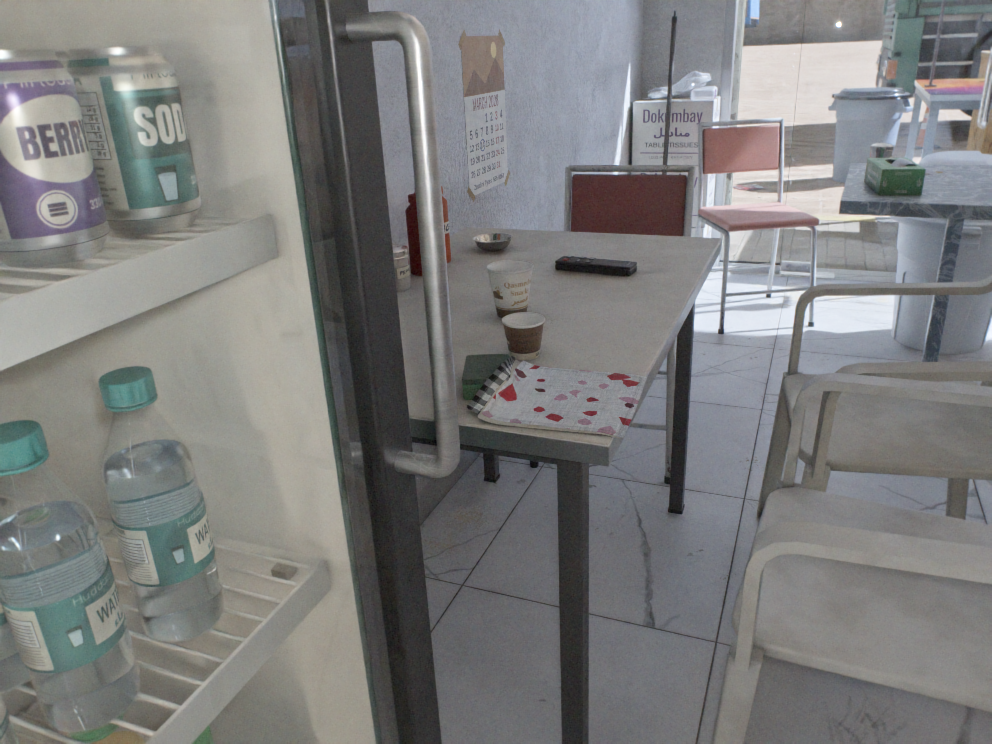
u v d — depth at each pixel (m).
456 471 2.321
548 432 0.984
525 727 1.485
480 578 1.905
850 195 2.275
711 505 2.155
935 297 2.518
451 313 1.440
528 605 1.806
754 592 0.988
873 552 0.899
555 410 1.034
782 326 3.434
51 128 0.422
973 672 1.004
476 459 2.454
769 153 3.518
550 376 1.140
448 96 2.009
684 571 1.895
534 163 2.665
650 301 1.453
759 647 1.076
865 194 2.279
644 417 2.673
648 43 3.953
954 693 0.982
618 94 3.627
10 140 0.412
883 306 3.620
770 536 0.965
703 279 1.628
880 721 1.461
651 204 2.391
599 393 1.077
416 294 1.561
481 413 1.024
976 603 1.123
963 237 2.807
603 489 2.257
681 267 1.657
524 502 2.212
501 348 1.263
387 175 1.768
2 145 0.412
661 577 1.878
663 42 3.925
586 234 1.977
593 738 1.454
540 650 1.671
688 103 3.730
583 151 3.196
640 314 1.387
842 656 1.040
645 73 4.012
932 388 1.284
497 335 1.320
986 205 2.073
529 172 2.629
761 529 1.313
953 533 1.279
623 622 1.739
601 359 1.200
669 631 1.707
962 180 2.413
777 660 1.614
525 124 2.545
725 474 2.304
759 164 3.524
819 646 1.059
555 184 2.902
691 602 1.791
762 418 2.626
